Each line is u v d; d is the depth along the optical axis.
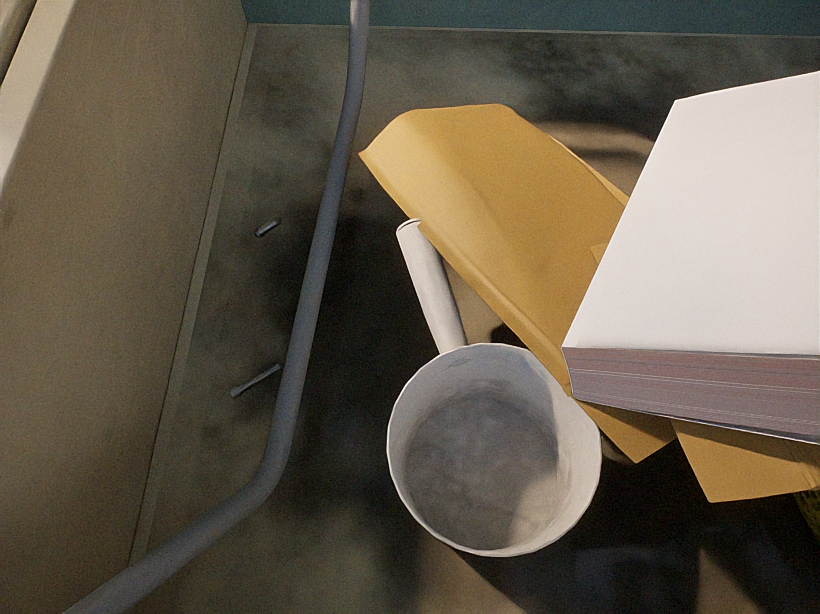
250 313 0.449
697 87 0.529
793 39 0.549
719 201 0.310
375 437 0.409
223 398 0.423
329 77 0.540
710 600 0.366
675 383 0.261
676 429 0.283
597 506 0.389
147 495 0.398
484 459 0.399
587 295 0.298
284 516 0.391
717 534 0.381
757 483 0.259
